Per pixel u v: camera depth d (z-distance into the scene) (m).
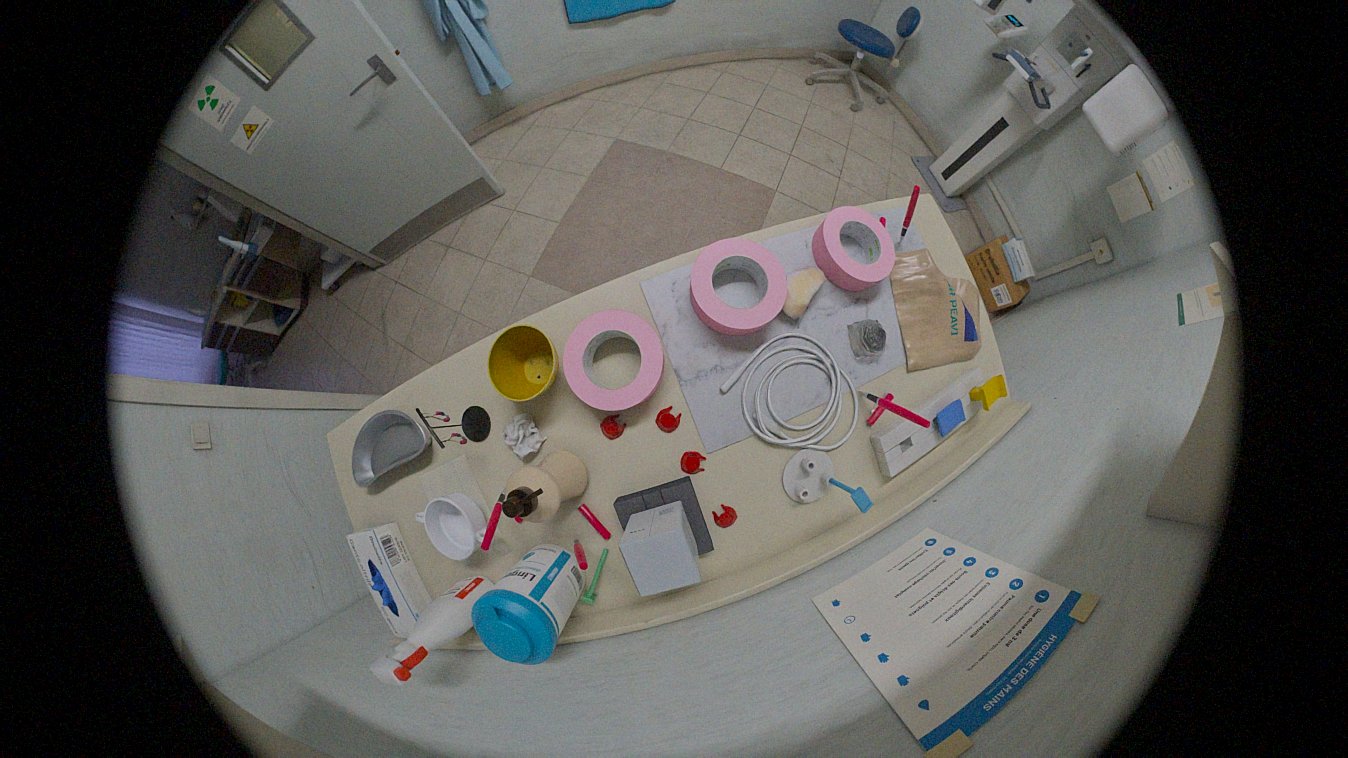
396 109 0.631
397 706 0.188
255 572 0.256
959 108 1.039
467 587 0.388
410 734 0.140
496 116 1.384
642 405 0.459
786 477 0.445
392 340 1.387
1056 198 0.737
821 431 0.455
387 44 0.363
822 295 0.468
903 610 0.226
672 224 1.414
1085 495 0.152
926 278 0.433
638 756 0.158
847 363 0.460
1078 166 0.485
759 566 0.428
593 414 0.459
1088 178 0.458
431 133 0.841
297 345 1.396
